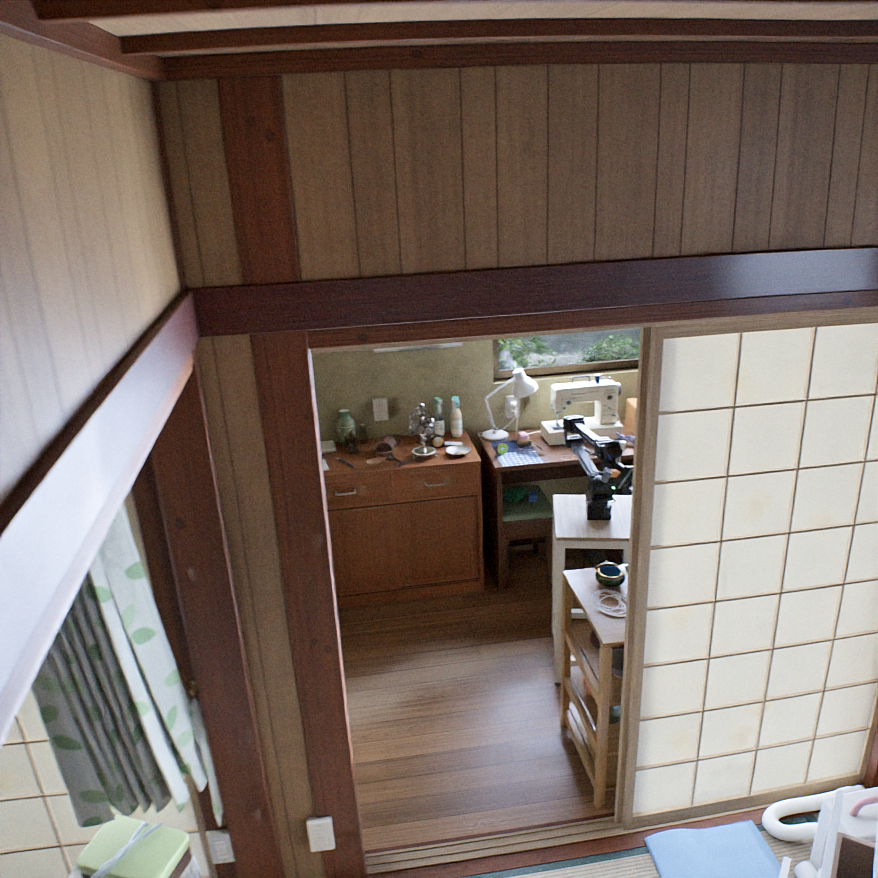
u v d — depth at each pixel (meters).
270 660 2.170
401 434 4.175
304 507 2.013
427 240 1.827
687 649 2.434
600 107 1.778
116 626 1.892
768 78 1.807
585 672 2.754
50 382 0.900
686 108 1.806
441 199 1.799
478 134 1.761
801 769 2.709
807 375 2.147
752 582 2.379
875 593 2.471
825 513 2.329
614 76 1.758
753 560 2.350
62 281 0.969
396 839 2.671
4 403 0.766
